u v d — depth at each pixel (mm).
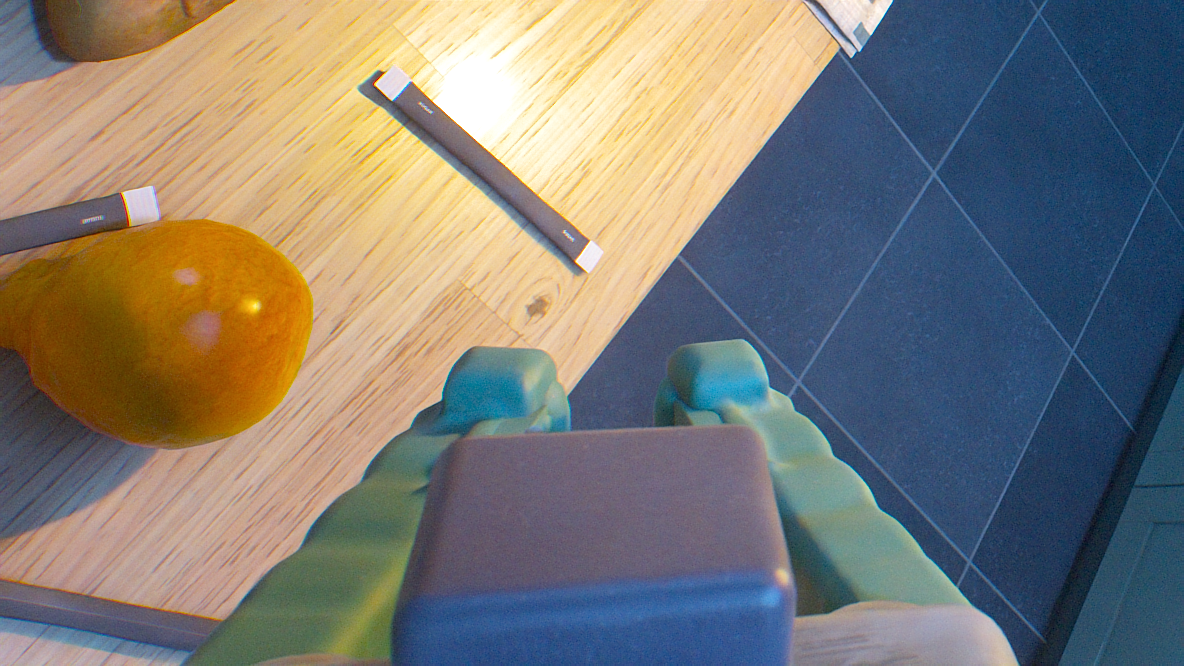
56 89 439
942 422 1971
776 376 1743
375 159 517
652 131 618
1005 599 2026
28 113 432
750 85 667
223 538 459
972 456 2011
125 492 439
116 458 438
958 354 2017
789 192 1802
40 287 407
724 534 125
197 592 451
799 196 1815
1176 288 2505
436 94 540
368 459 500
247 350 411
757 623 119
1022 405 2116
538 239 566
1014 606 2039
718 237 1700
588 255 579
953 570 1947
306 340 450
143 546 441
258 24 491
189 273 405
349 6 517
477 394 221
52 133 437
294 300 430
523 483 131
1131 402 2345
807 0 703
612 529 124
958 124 2088
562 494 129
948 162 2058
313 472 485
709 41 651
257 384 418
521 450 137
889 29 1996
